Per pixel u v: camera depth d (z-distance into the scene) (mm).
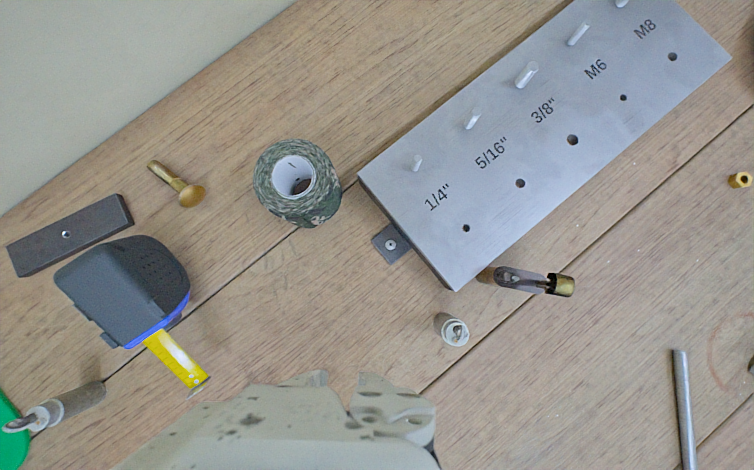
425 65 270
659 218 254
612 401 239
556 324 245
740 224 254
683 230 253
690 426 229
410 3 276
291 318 246
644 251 252
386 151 230
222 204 256
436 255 222
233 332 245
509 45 271
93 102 235
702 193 257
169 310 199
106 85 231
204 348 244
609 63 237
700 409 238
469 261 221
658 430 237
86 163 260
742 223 254
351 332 245
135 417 238
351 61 270
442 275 220
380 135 263
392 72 269
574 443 236
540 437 236
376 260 251
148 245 221
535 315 246
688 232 253
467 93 235
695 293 248
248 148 262
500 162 229
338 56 271
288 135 263
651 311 246
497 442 236
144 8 208
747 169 259
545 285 196
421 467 51
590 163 229
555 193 226
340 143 262
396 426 62
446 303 247
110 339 190
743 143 261
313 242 253
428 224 224
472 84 236
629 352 243
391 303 247
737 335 244
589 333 245
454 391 240
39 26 180
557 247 252
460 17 274
